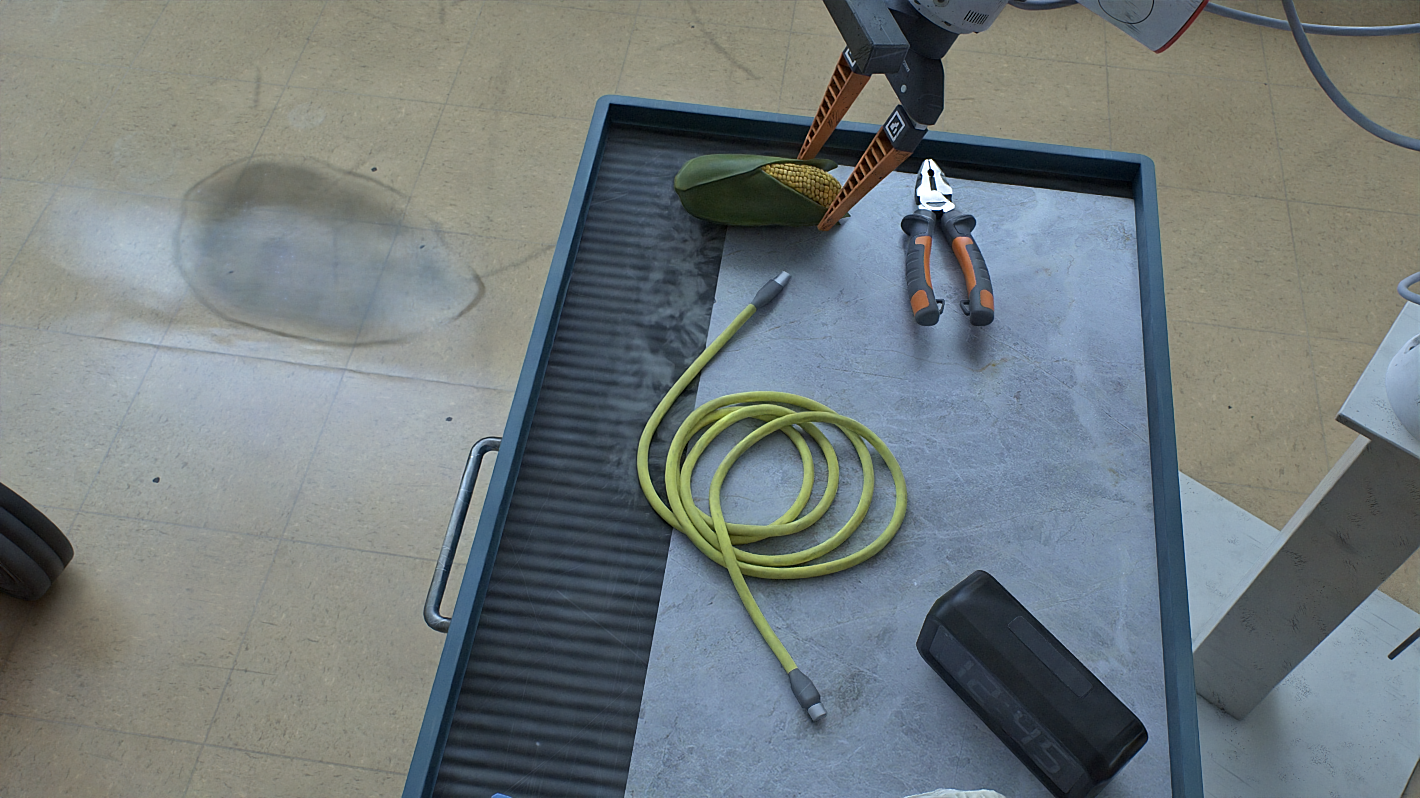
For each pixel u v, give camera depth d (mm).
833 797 818
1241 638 1565
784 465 960
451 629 857
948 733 844
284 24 2465
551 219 2190
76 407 1954
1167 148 2313
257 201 2202
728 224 1076
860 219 1103
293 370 2001
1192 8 858
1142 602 900
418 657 1733
